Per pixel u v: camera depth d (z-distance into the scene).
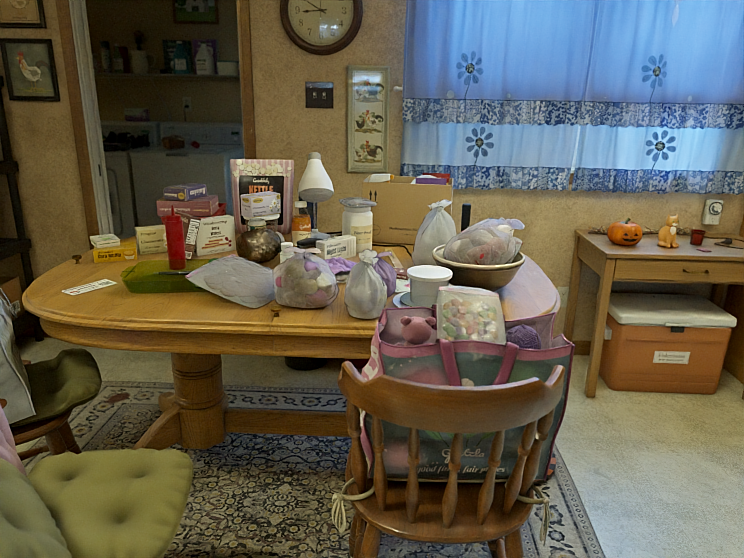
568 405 2.587
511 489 1.197
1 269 3.103
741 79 2.580
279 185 2.321
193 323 1.455
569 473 2.107
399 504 1.273
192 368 1.986
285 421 2.113
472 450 1.272
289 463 2.132
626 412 2.538
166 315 1.485
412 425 1.051
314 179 2.077
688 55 2.551
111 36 4.606
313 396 2.611
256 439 2.277
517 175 2.770
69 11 2.689
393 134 2.802
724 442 2.326
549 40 2.559
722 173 2.748
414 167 2.786
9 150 2.849
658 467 2.159
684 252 2.472
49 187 2.955
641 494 2.009
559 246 2.936
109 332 1.509
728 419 2.496
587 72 2.582
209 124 4.556
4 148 2.835
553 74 2.605
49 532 0.984
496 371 1.208
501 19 2.528
